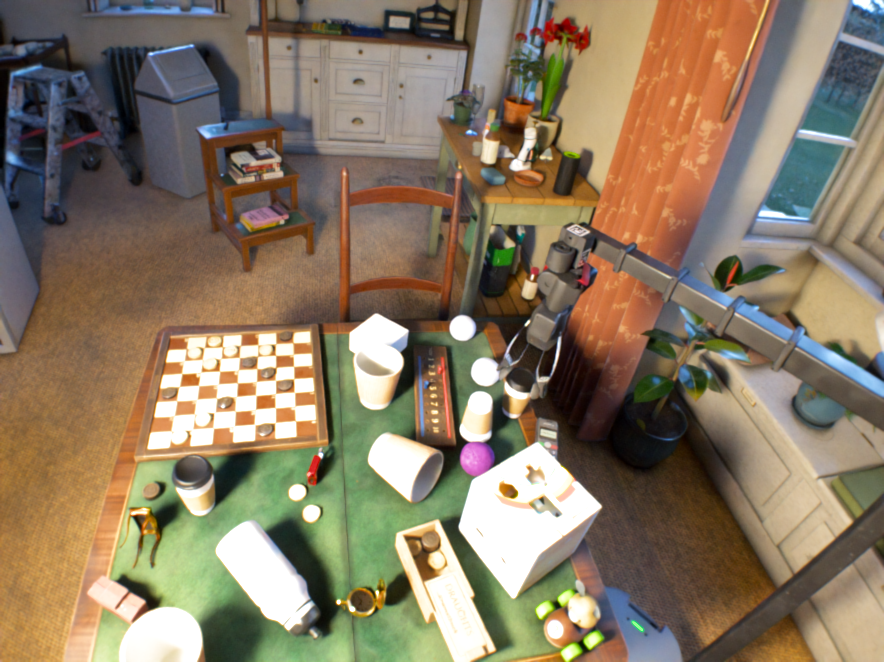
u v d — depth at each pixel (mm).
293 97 3692
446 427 1077
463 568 866
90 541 1501
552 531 773
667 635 1340
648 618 1422
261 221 2603
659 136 1428
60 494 1602
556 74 2119
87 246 2695
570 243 893
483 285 2375
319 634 732
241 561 746
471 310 2250
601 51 1991
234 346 1185
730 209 1728
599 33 1996
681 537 1765
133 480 911
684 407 2139
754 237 1862
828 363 695
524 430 1120
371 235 3114
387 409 1119
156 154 3109
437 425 1078
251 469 965
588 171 2136
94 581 762
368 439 1051
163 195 3212
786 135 1573
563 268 890
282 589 732
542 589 852
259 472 962
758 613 883
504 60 3739
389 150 4049
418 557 868
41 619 1298
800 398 1631
